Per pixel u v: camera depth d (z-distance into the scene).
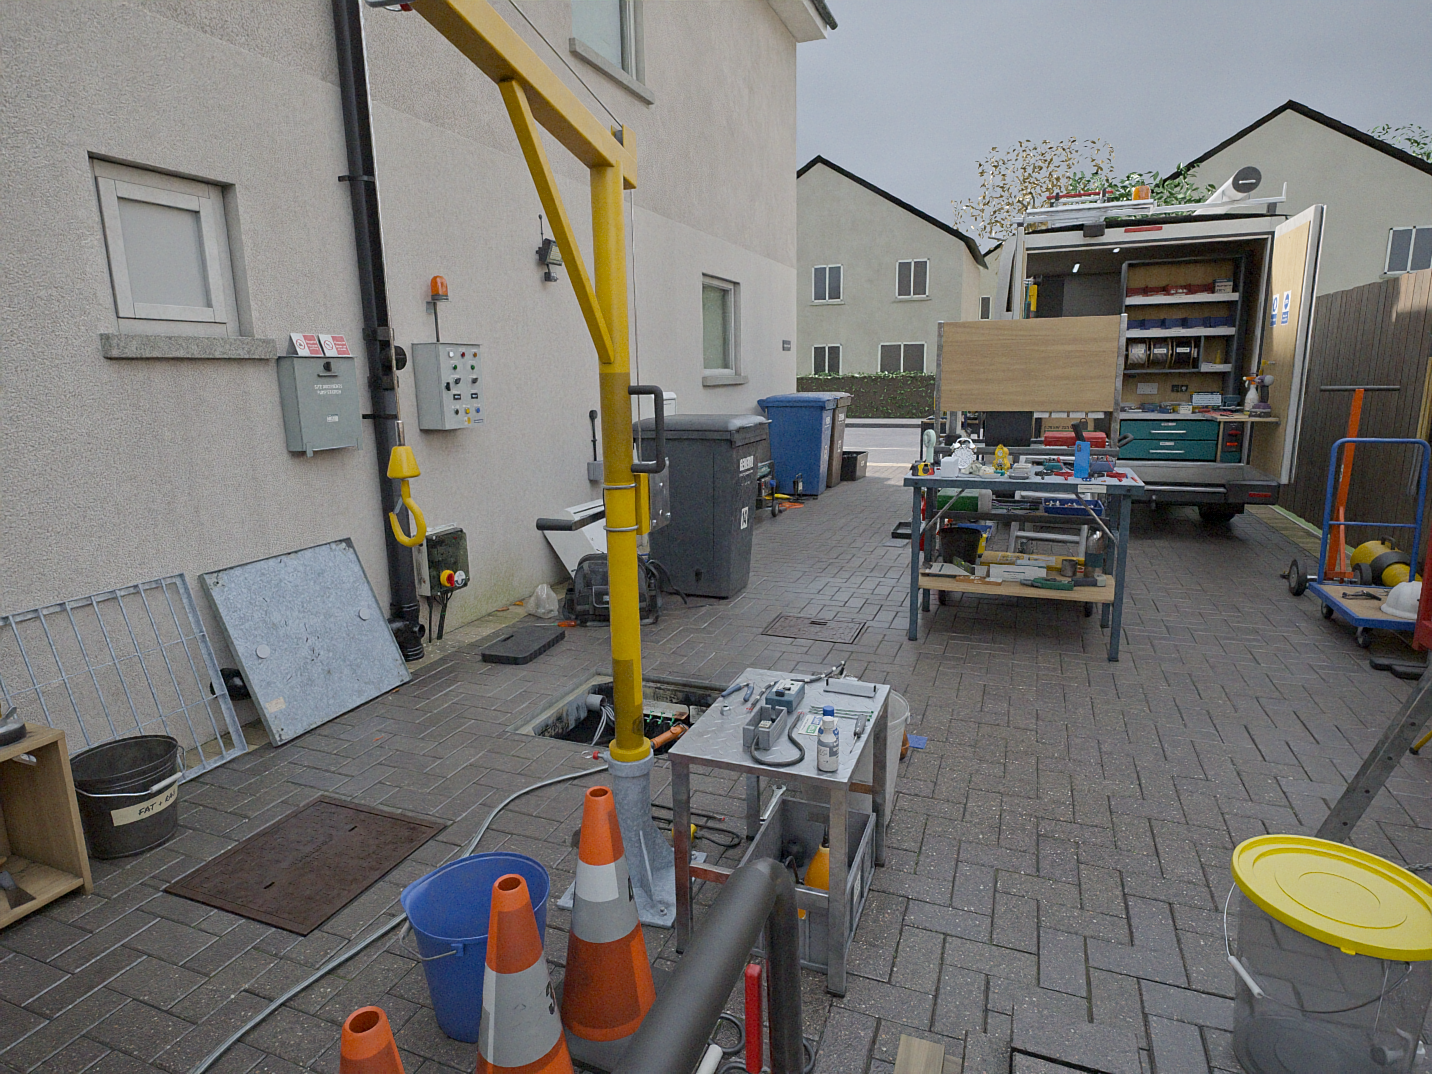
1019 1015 1.381
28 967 1.811
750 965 0.580
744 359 8.073
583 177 5.092
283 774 2.676
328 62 3.255
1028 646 3.766
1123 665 3.509
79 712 2.406
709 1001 0.400
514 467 4.576
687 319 6.716
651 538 4.673
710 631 4.064
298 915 1.972
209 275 2.898
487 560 4.390
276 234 3.077
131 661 2.660
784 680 2.004
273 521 3.132
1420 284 4.641
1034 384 4.064
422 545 3.822
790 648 3.799
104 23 2.480
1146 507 7.346
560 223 1.534
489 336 4.300
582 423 5.238
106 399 2.545
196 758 2.798
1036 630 4.004
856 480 9.439
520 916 1.267
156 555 2.715
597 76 5.183
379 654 3.384
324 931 1.916
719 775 2.619
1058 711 3.057
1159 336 6.165
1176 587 4.714
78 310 2.455
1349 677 3.332
